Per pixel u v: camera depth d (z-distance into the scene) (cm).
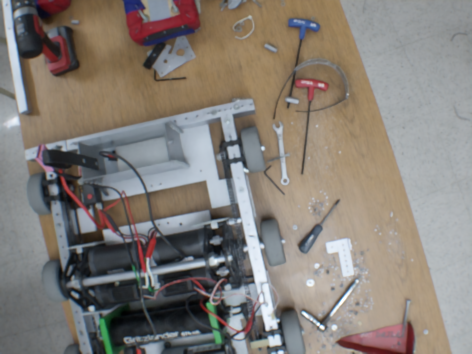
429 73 184.9
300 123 107.6
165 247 89.3
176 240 89.9
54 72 105.1
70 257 89.0
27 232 176.3
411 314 100.5
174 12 103.7
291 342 90.4
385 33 187.6
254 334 100.3
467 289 171.1
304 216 104.4
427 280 101.6
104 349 99.7
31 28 89.0
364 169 105.8
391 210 104.3
